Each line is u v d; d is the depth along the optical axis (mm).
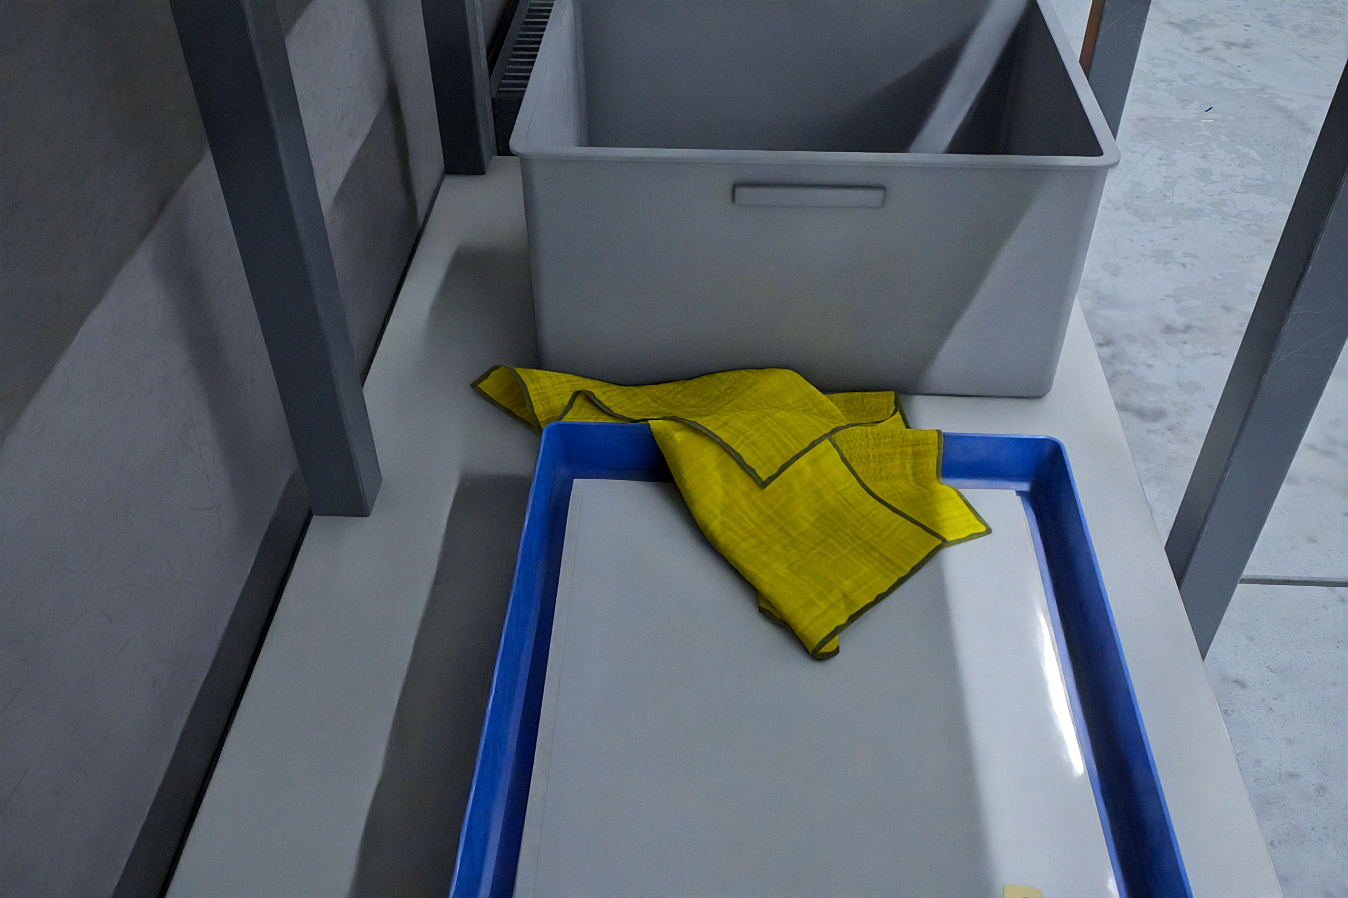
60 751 599
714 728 682
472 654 739
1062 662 726
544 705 695
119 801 660
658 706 693
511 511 831
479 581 784
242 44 609
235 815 658
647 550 784
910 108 1068
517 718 698
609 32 1037
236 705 810
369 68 1069
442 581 784
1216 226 1440
